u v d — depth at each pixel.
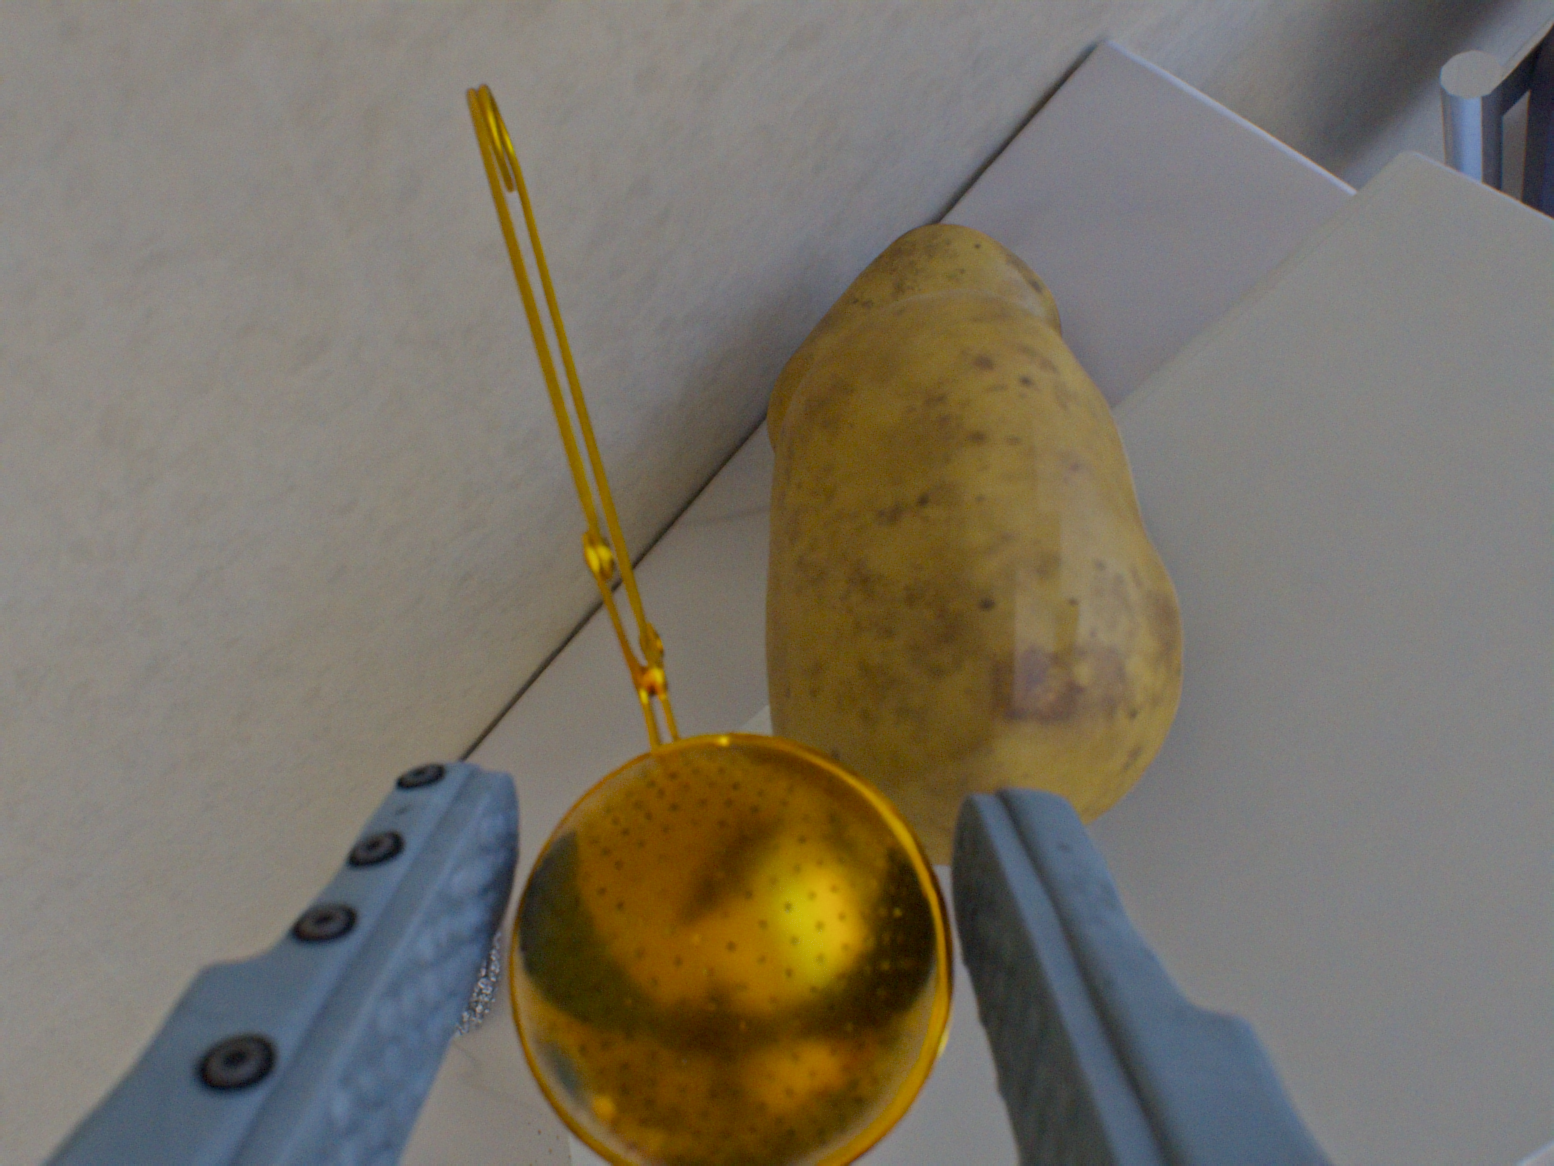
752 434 0.352
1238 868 0.136
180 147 0.172
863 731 0.123
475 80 0.198
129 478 0.219
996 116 0.305
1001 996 0.076
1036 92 0.307
